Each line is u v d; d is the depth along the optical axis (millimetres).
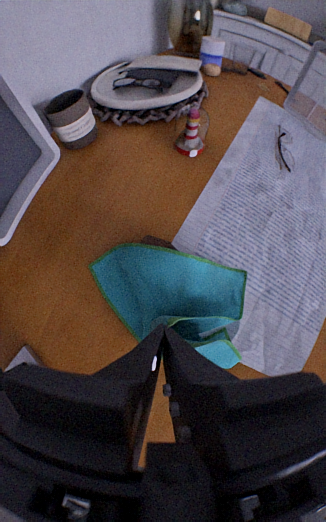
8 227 291
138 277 227
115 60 356
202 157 319
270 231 291
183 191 306
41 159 316
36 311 277
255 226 293
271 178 310
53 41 168
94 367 261
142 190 308
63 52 215
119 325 272
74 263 290
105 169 318
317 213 297
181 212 300
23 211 307
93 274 284
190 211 299
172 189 307
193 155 315
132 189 309
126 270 249
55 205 309
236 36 469
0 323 274
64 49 209
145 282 223
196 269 243
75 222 302
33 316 276
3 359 261
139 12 222
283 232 291
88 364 262
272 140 328
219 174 311
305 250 284
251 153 320
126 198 306
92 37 228
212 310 272
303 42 275
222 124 336
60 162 327
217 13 342
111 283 282
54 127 261
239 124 336
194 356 67
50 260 292
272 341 261
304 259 282
